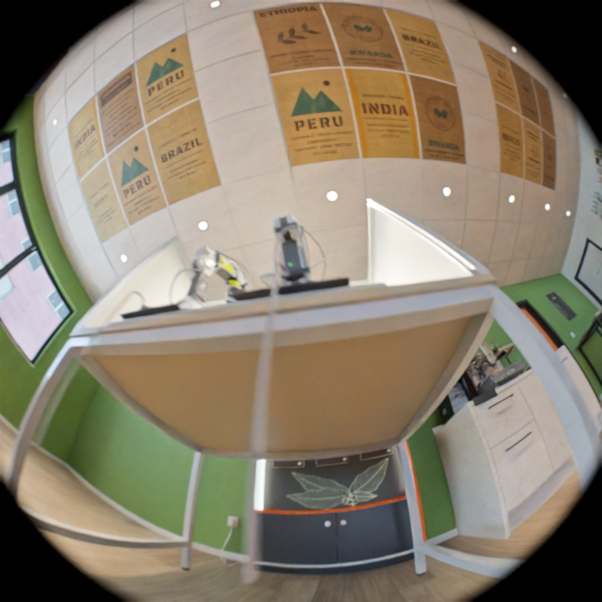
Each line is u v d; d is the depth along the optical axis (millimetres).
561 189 991
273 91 1083
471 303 298
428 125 1171
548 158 825
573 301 1351
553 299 1615
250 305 371
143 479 1131
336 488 972
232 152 1409
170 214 1706
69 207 1370
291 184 1614
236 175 1541
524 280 2138
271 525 786
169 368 465
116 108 857
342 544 622
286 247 620
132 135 1121
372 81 978
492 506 344
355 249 1992
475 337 360
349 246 1974
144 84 789
